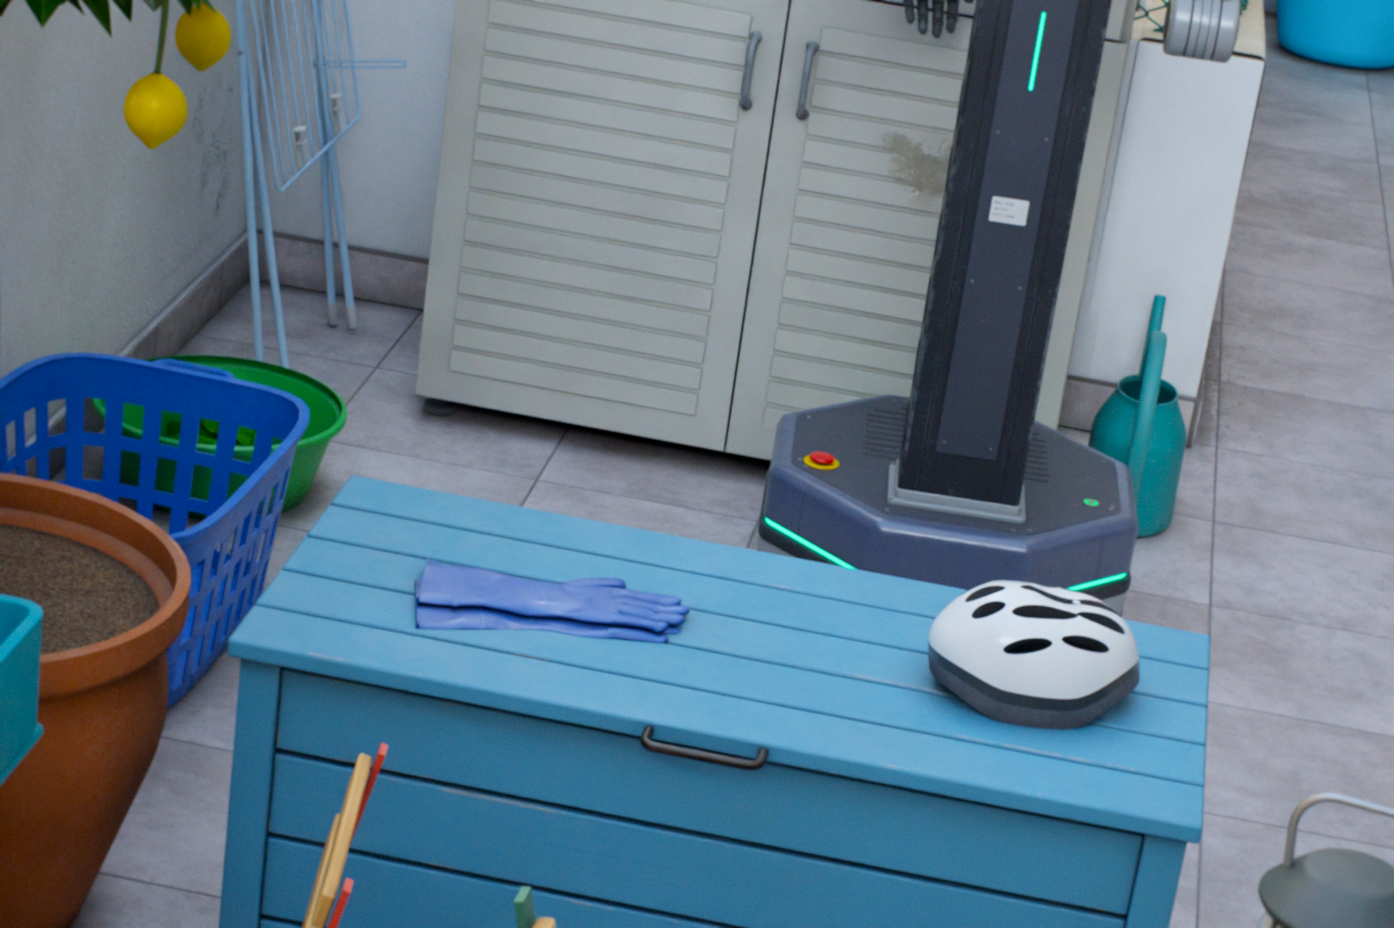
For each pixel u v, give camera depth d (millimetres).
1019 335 4056
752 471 4862
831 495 4158
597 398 4813
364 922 3155
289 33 5201
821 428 4366
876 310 4689
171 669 3841
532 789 3071
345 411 4518
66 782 3168
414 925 3147
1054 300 4036
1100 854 2998
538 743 3051
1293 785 4106
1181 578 4696
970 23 4514
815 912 3070
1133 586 4644
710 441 4808
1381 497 5119
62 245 4367
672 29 4587
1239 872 3864
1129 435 4770
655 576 3307
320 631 3080
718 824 3052
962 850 3020
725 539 4604
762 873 3063
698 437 4809
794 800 3029
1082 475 4333
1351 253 6374
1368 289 6163
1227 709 4294
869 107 4579
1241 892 3818
